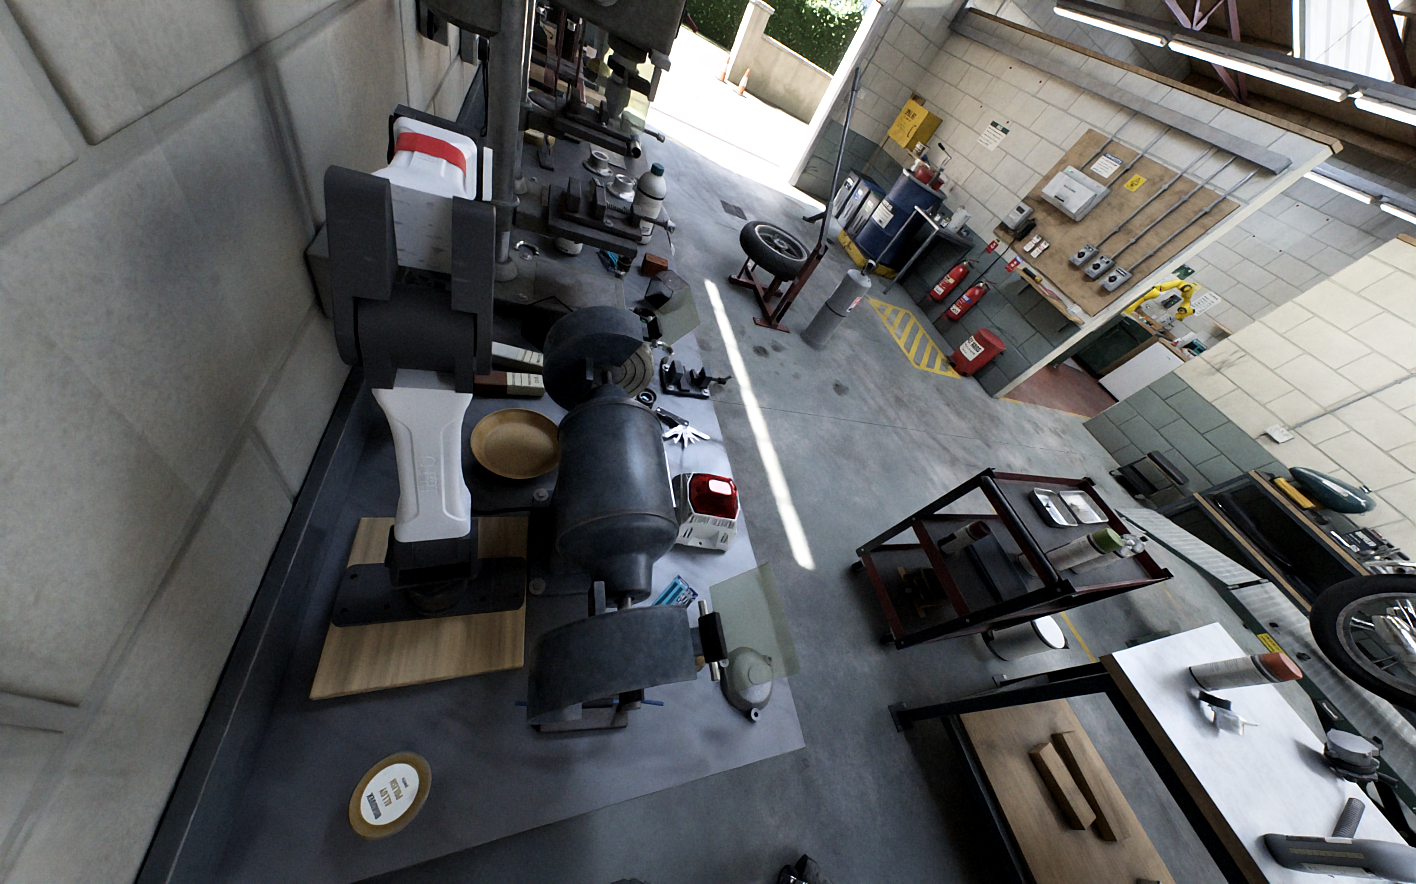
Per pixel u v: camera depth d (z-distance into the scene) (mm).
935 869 1401
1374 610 3191
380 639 479
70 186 211
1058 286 3792
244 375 360
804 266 2899
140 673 282
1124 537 1358
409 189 276
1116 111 3552
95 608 245
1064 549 1316
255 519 398
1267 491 3389
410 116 382
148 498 274
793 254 3395
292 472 458
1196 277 5966
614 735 529
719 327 2931
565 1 590
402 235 292
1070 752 1556
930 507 1655
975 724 1508
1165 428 4296
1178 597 3275
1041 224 3967
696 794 1260
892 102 5579
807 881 1175
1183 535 2773
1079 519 1577
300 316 442
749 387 2641
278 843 379
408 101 726
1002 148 4390
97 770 257
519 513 651
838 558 2071
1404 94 2747
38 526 210
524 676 528
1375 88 2845
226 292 327
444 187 296
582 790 485
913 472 2817
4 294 186
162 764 311
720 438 940
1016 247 4149
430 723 467
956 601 1532
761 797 1323
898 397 3400
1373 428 3267
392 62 626
